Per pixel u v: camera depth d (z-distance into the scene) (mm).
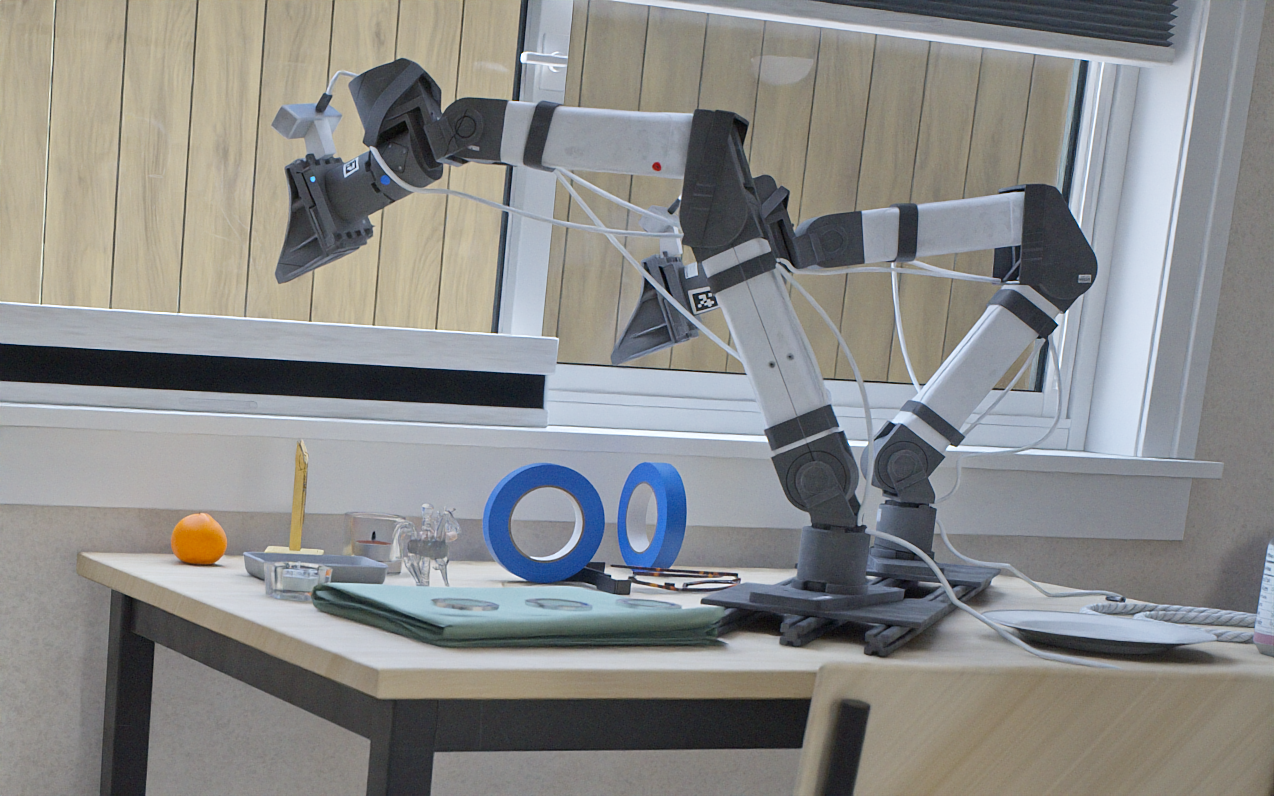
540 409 2634
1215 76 2840
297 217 2285
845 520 2077
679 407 2789
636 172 2125
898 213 2440
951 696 1450
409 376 2572
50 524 2445
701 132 2063
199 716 2556
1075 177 2924
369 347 2538
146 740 2394
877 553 2525
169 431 2422
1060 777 1490
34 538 2442
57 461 2415
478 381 2607
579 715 1828
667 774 2794
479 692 1745
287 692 1975
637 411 2767
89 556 2360
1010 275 2491
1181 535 2974
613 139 2115
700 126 2062
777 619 2185
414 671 1722
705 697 1820
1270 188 2920
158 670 2526
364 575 2228
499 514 2347
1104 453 2985
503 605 2026
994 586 2653
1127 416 2945
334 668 1786
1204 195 2875
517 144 2141
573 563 2368
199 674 2545
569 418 2736
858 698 1435
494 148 2149
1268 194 2921
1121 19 2816
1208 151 2862
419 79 2186
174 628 2235
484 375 2610
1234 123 2858
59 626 2474
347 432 2494
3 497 2403
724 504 2718
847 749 1423
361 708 1835
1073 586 2950
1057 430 2994
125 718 2380
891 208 2447
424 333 2558
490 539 2352
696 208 2074
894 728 1448
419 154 2187
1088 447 3011
